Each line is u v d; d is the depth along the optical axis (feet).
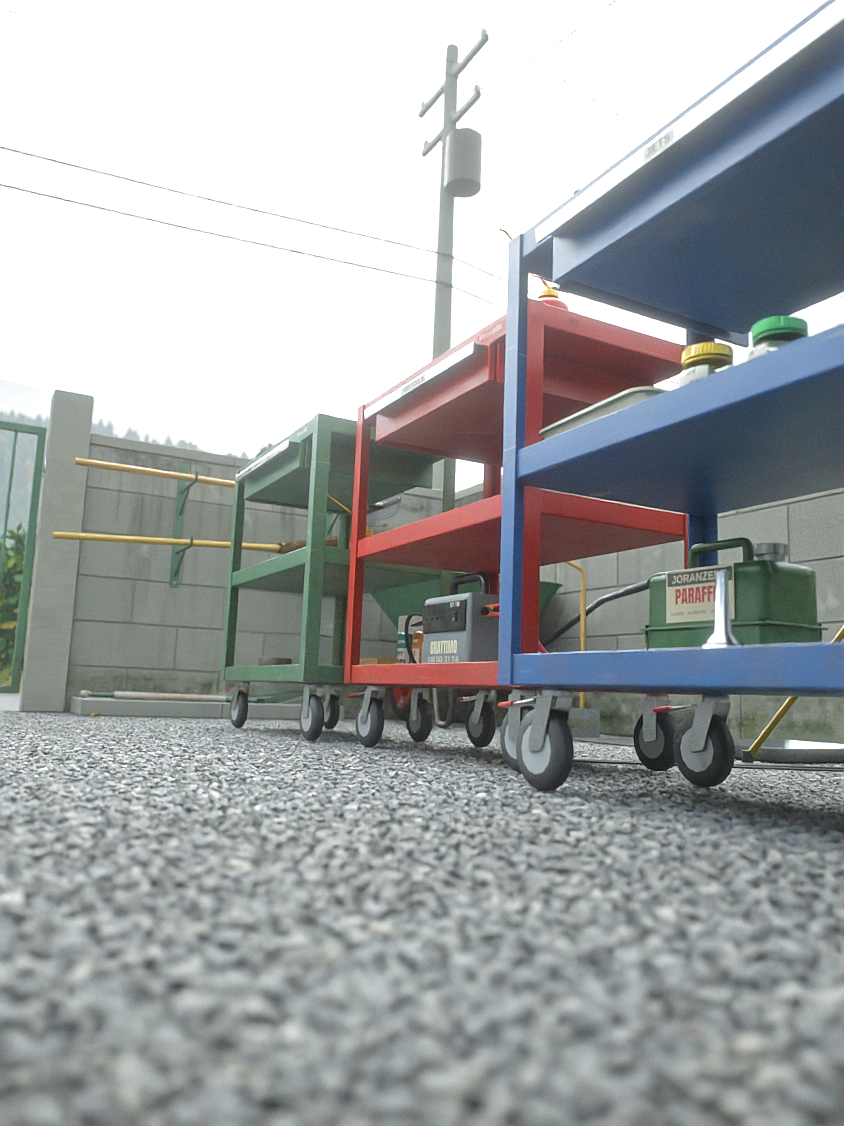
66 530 12.017
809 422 3.302
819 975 1.500
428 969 1.416
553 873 2.199
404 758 6.159
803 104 2.973
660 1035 1.176
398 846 2.595
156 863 2.167
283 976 1.360
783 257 3.916
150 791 3.677
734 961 1.507
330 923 1.684
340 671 7.412
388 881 2.068
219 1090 0.973
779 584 4.014
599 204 3.925
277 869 2.140
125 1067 1.003
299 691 13.235
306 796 3.602
